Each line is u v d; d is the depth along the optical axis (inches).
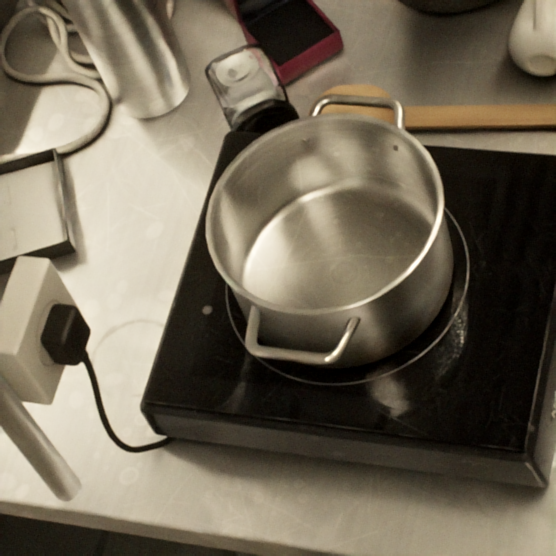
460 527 51.26
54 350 48.26
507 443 49.58
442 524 51.45
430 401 50.93
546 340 51.19
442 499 51.90
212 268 55.46
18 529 86.86
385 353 51.67
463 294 52.70
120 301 58.74
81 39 66.01
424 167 51.71
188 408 52.88
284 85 62.35
